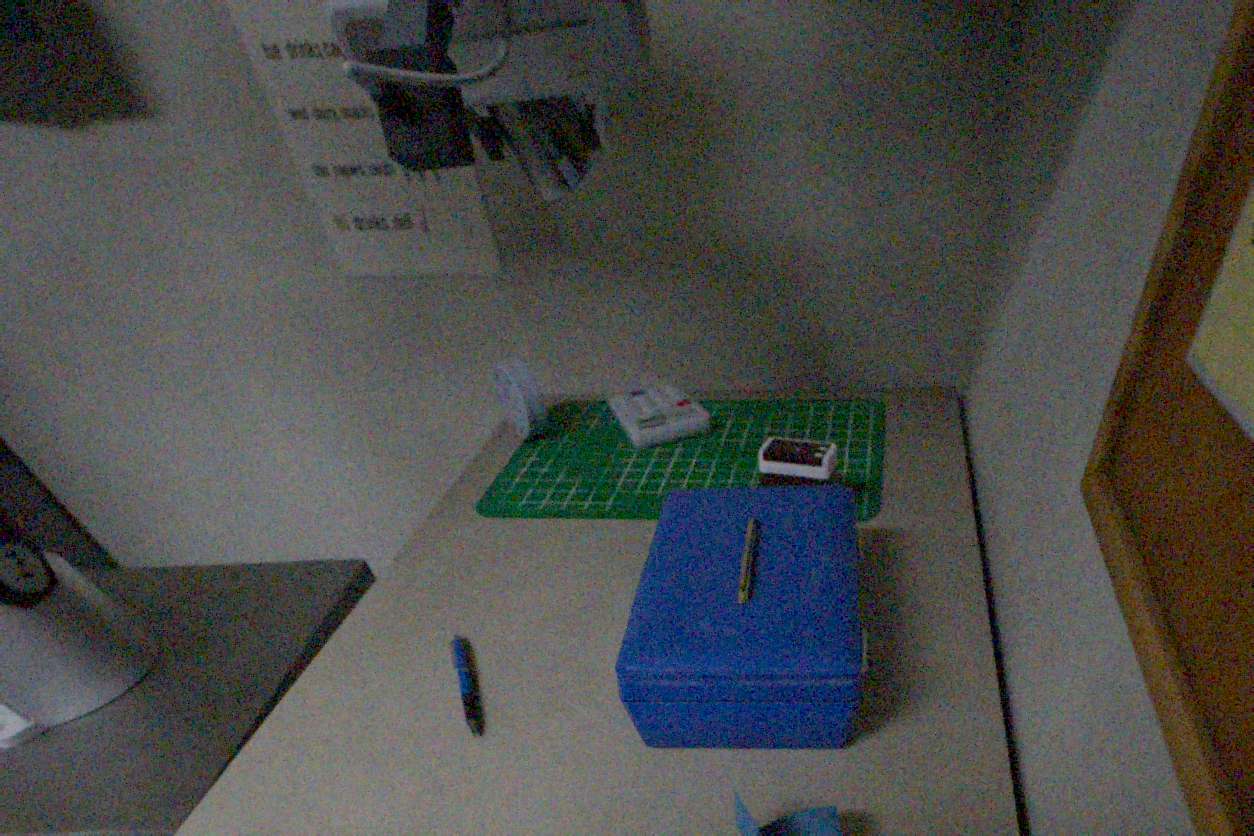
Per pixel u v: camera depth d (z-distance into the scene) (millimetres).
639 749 498
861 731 496
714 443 791
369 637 602
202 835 472
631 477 752
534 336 884
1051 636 430
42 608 549
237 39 695
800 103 686
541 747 505
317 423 1010
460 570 661
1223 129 227
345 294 869
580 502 724
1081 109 430
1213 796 201
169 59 712
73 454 1097
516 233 798
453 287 850
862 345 850
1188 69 283
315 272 854
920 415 812
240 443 1050
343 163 763
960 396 884
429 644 591
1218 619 214
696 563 496
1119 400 295
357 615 624
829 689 431
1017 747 499
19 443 1092
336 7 401
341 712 543
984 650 543
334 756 512
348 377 952
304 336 915
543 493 741
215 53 705
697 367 892
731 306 833
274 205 803
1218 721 211
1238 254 210
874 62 658
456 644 572
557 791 478
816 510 532
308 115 734
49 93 745
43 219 841
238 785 499
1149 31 327
